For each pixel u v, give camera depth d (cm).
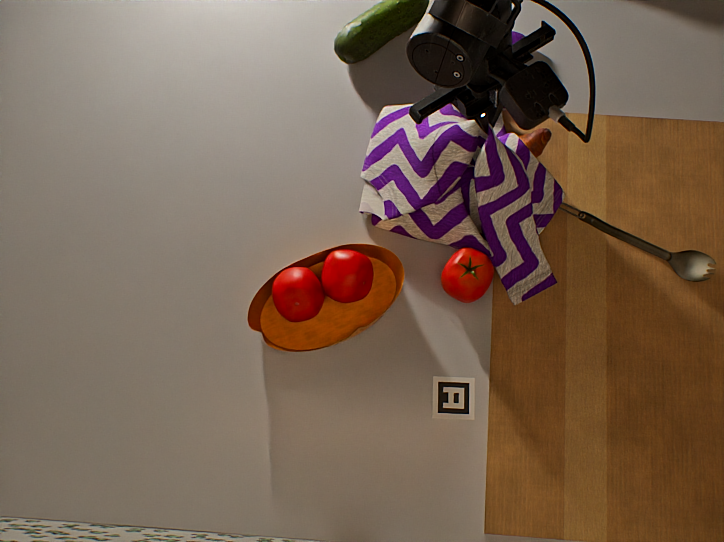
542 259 88.5
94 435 85.2
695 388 85.3
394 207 88.3
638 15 97.2
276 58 96.4
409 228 88.2
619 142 92.7
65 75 96.2
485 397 85.6
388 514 82.7
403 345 87.2
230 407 85.7
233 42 97.0
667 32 96.6
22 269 90.0
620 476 83.1
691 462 83.3
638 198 90.9
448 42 59.5
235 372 86.7
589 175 91.7
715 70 95.2
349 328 87.7
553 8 56.9
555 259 89.2
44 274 89.8
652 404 84.9
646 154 92.2
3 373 87.0
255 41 97.0
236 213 91.4
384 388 86.0
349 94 95.0
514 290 87.8
